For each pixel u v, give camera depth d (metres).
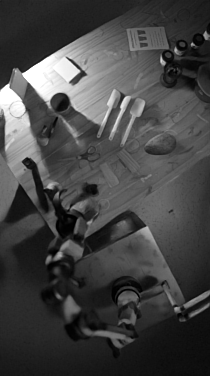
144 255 1.080
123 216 1.821
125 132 1.063
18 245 1.832
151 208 1.819
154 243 1.079
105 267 1.082
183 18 1.061
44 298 0.445
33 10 1.837
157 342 1.814
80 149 1.066
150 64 1.062
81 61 1.067
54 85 1.068
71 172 1.066
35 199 1.068
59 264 0.506
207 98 1.038
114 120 1.064
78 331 0.435
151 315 1.078
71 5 1.833
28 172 1.069
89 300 1.083
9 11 1.840
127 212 1.821
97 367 1.820
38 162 1.068
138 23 1.064
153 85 1.062
